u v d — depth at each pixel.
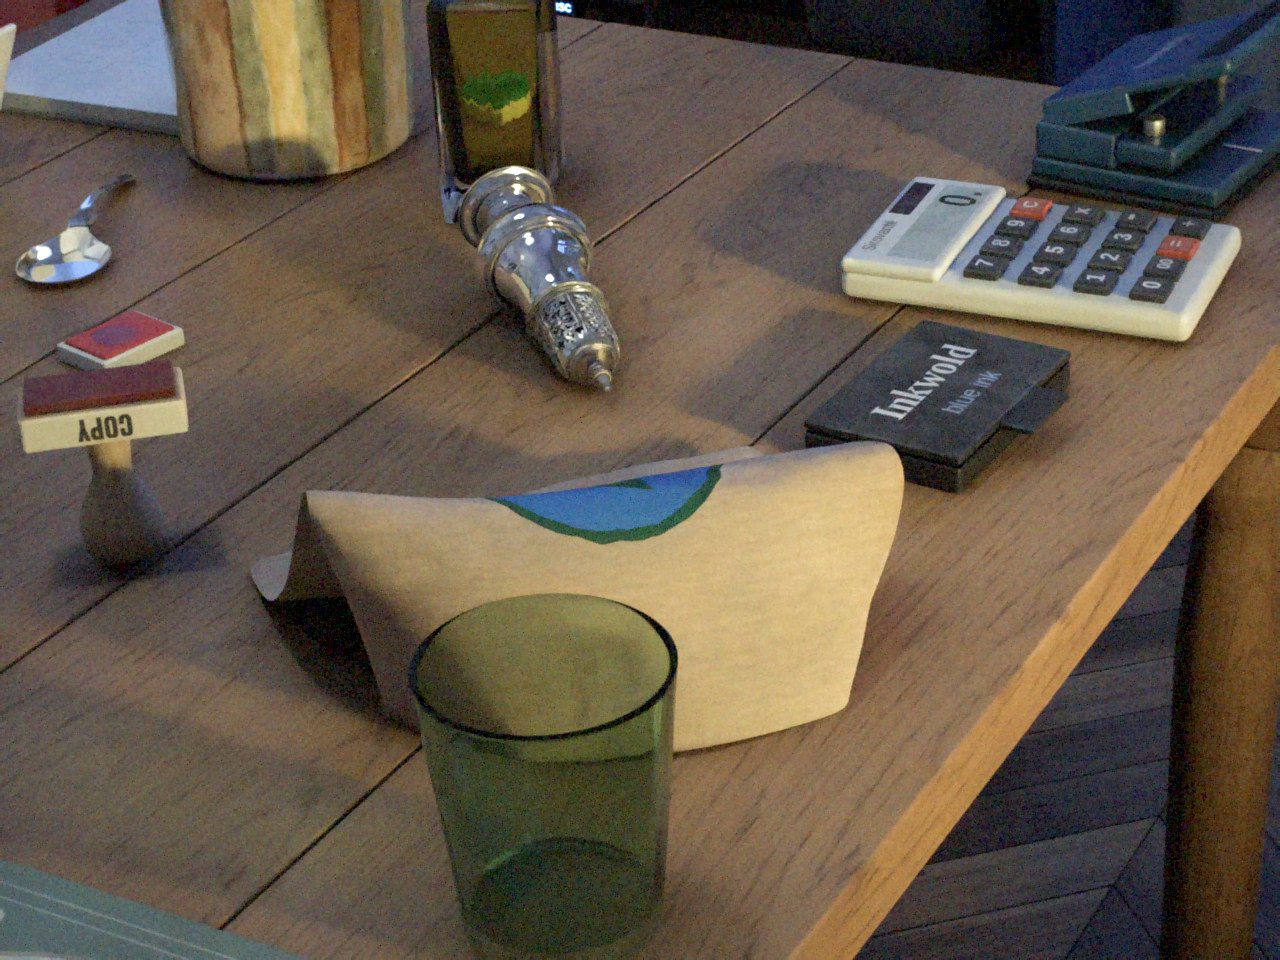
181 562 0.966
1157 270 1.107
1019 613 0.906
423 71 1.435
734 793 0.820
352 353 1.118
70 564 0.968
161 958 0.752
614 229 1.226
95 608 0.939
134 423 0.929
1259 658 1.352
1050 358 1.044
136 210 1.275
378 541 0.825
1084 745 2.134
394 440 1.045
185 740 0.861
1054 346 1.092
